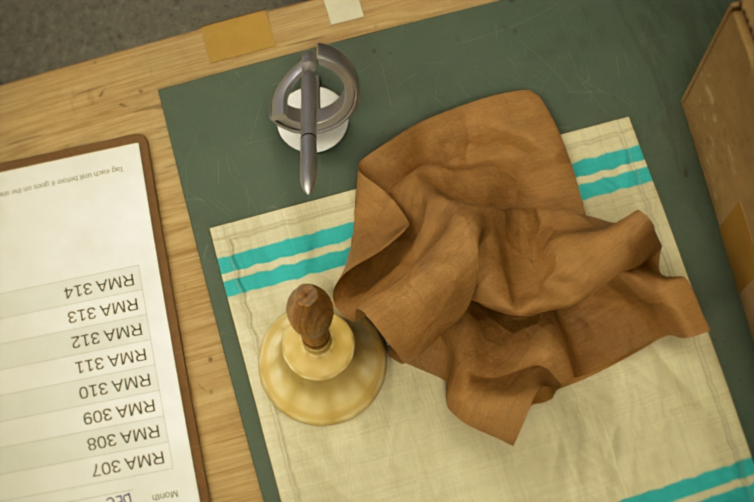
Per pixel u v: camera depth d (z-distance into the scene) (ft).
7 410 2.688
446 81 2.913
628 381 2.700
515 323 2.700
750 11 2.419
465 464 2.651
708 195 2.829
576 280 2.564
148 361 2.720
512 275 2.604
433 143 2.824
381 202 2.753
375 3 2.984
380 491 2.638
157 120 2.899
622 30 2.951
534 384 2.514
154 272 2.778
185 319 2.761
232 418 2.697
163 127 2.894
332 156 2.860
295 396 2.635
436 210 2.598
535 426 2.673
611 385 2.698
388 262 2.674
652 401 2.687
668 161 2.854
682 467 2.645
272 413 2.684
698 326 2.593
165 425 2.679
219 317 2.752
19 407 2.690
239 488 2.653
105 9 6.132
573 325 2.733
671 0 2.975
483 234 2.519
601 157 2.851
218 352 2.739
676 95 2.902
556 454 2.656
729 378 2.706
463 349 2.606
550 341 2.623
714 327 2.740
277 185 2.840
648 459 2.651
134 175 2.845
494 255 2.528
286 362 2.546
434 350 2.704
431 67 2.923
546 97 2.900
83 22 6.112
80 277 2.775
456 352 2.613
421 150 2.830
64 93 2.921
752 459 2.653
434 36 2.947
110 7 6.135
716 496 2.626
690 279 2.772
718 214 2.795
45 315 2.750
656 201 2.820
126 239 2.801
